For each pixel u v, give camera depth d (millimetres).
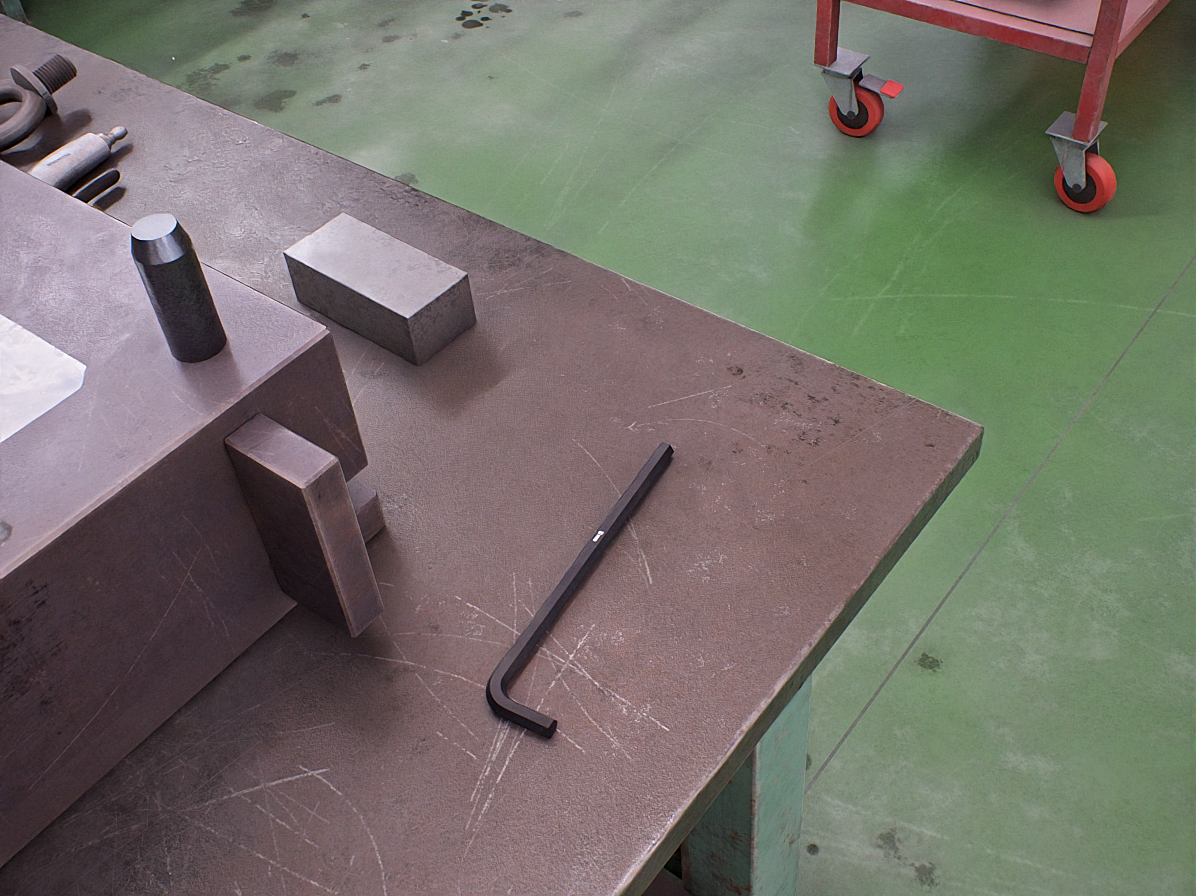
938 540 1691
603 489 812
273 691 722
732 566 761
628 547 777
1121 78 2441
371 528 791
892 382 1907
